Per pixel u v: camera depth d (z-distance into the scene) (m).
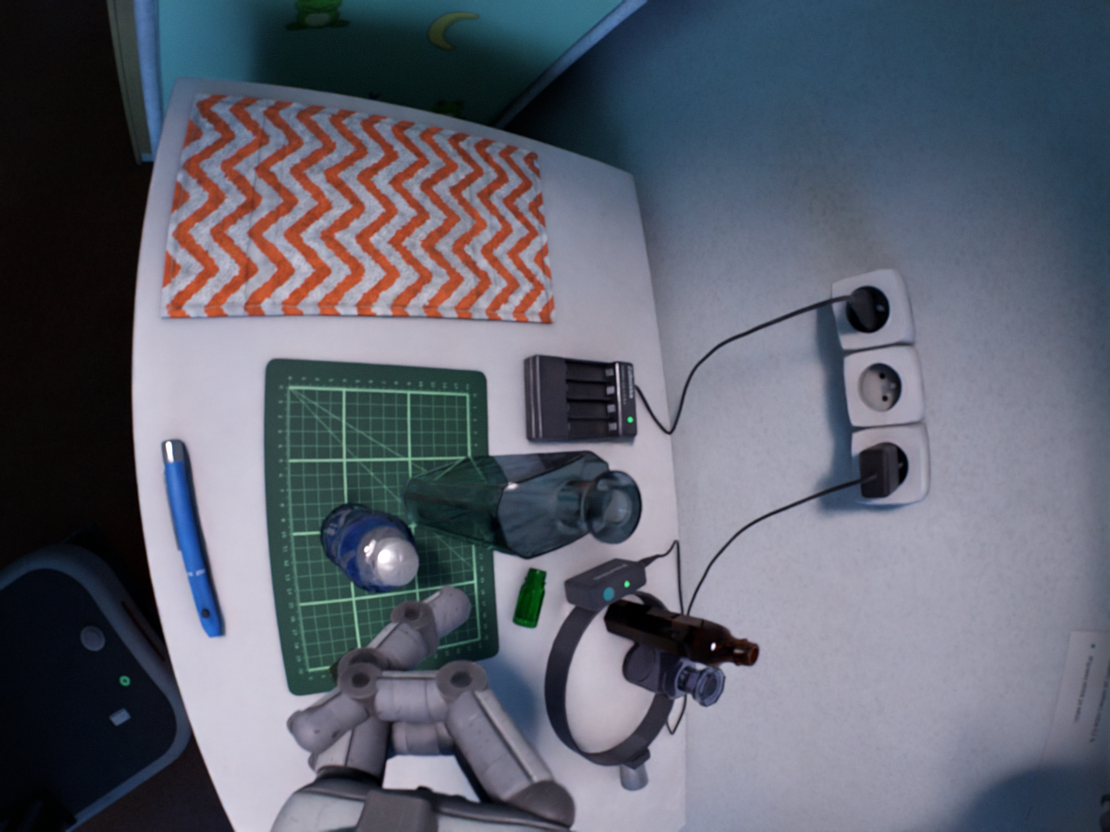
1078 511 0.225
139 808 0.656
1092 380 0.215
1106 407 0.207
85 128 0.709
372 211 0.339
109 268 0.784
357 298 0.329
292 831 0.080
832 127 0.365
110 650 0.561
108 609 0.575
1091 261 0.205
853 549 0.391
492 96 0.625
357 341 0.332
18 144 0.598
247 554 0.271
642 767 0.426
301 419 0.301
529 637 0.397
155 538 0.233
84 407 0.745
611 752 0.428
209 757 0.227
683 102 0.502
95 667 0.536
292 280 0.300
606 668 0.446
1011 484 0.272
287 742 0.263
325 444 0.310
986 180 0.262
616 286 0.498
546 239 0.441
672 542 0.518
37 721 0.439
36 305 0.669
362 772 0.112
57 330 0.705
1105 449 0.208
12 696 0.420
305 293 0.306
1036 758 0.221
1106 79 0.158
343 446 0.317
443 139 0.381
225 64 0.379
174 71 0.350
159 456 0.241
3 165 0.580
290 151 0.298
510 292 0.412
